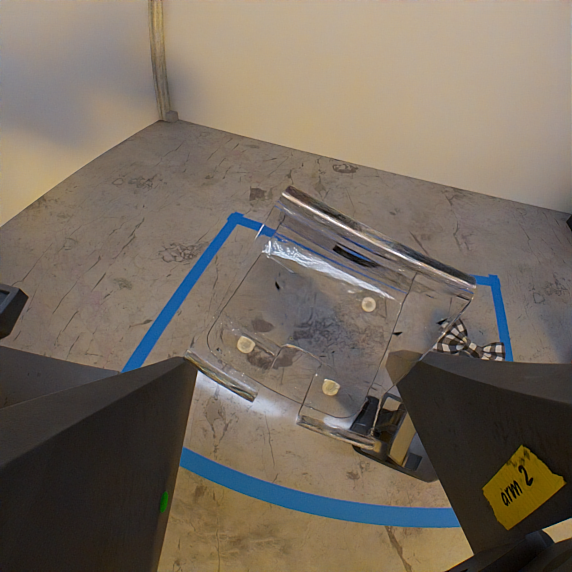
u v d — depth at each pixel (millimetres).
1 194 232
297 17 499
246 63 568
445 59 489
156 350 212
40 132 306
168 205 415
